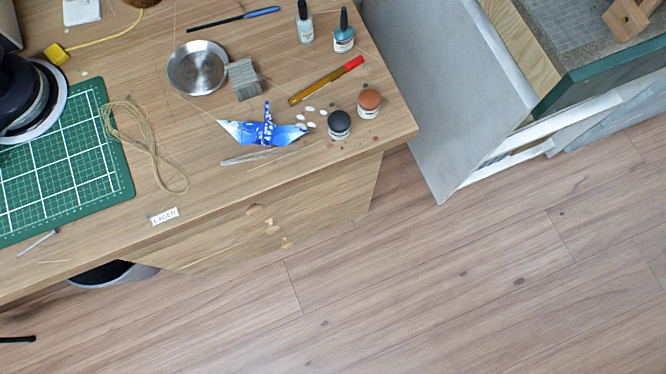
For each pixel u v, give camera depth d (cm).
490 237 139.1
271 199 81.0
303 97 65.2
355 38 69.1
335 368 128.2
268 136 61.8
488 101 85.3
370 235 139.9
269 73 67.5
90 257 59.3
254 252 120.3
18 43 67.6
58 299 135.4
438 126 115.5
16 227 60.4
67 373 128.9
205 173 62.7
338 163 63.7
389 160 147.5
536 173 145.3
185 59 68.0
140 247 62.4
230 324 132.4
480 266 136.4
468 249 138.1
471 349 129.2
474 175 137.4
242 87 62.8
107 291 135.9
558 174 145.1
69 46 69.5
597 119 118.0
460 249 138.1
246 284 135.9
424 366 128.0
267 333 131.4
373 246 138.8
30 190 62.0
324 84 65.8
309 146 63.7
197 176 62.6
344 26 62.6
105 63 68.4
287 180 62.2
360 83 66.7
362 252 138.3
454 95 98.9
